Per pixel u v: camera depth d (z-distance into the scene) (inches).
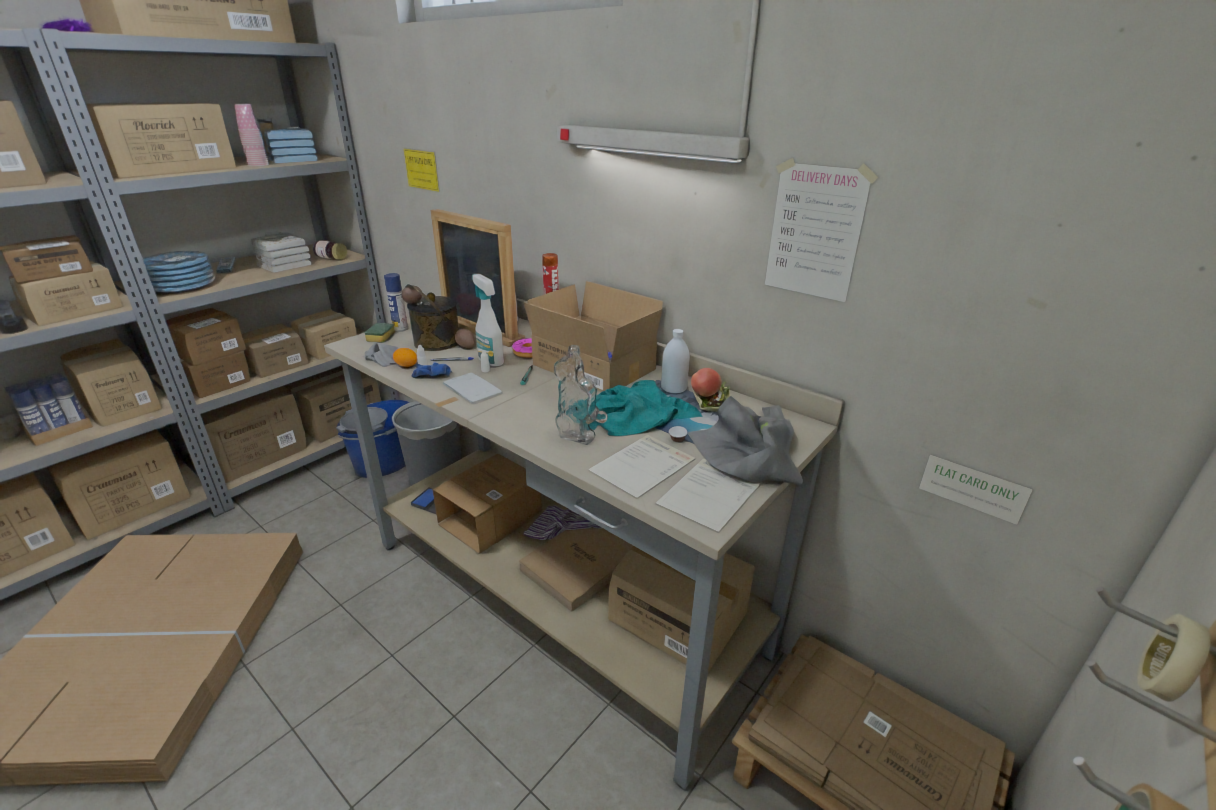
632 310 71.05
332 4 89.11
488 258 75.56
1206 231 38.71
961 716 63.89
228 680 73.50
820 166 52.58
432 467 101.94
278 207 109.35
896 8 44.98
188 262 87.73
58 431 83.78
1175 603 37.60
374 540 95.91
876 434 58.43
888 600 64.48
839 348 57.66
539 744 66.78
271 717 69.31
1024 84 41.85
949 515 56.67
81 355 88.22
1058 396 47.39
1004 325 48.00
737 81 54.63
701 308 66.30
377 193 99.92
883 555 62.85
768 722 60.49
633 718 69.59
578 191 71.59
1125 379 44.24
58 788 62.23
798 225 55.77
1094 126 40.32
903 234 50.35
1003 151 43.97
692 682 54.41
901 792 54.65
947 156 46.32
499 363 71.50
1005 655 58.17
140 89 89.41
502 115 75.06
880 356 55.38
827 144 51.63
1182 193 38.79
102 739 62.72
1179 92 37.25
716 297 64.52
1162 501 45.50
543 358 70.58
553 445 56.48
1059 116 41.28
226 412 100.60
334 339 109.15
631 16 59.00
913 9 44.34
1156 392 43.35
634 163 65.03
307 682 73.35
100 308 81.56
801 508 64.40
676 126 60.20
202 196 99.73
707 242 62.77
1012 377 48.99
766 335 62.28
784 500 68.59
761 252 59.25
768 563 73.71
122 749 61.81
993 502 53.50
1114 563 49.15
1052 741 53.55
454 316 75.75
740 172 57.62
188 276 88.12
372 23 84.78
